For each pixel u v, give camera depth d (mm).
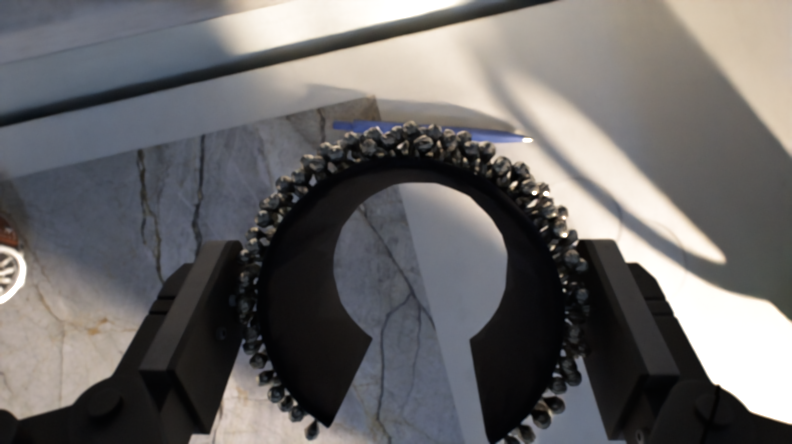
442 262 339
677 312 334
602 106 360
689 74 365
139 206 343
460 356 328
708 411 72
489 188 95
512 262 136
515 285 132
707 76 365
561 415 322
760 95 363
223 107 358
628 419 88
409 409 320
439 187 348
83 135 353
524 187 96
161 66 361
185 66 369
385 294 333
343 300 333
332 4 340
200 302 95
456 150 105
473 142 97
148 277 334
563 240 99
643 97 362
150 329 96
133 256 337
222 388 103
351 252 338
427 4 368
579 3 375
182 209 343
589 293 97
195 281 100
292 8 334
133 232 340
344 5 345
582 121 358
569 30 371
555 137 356
